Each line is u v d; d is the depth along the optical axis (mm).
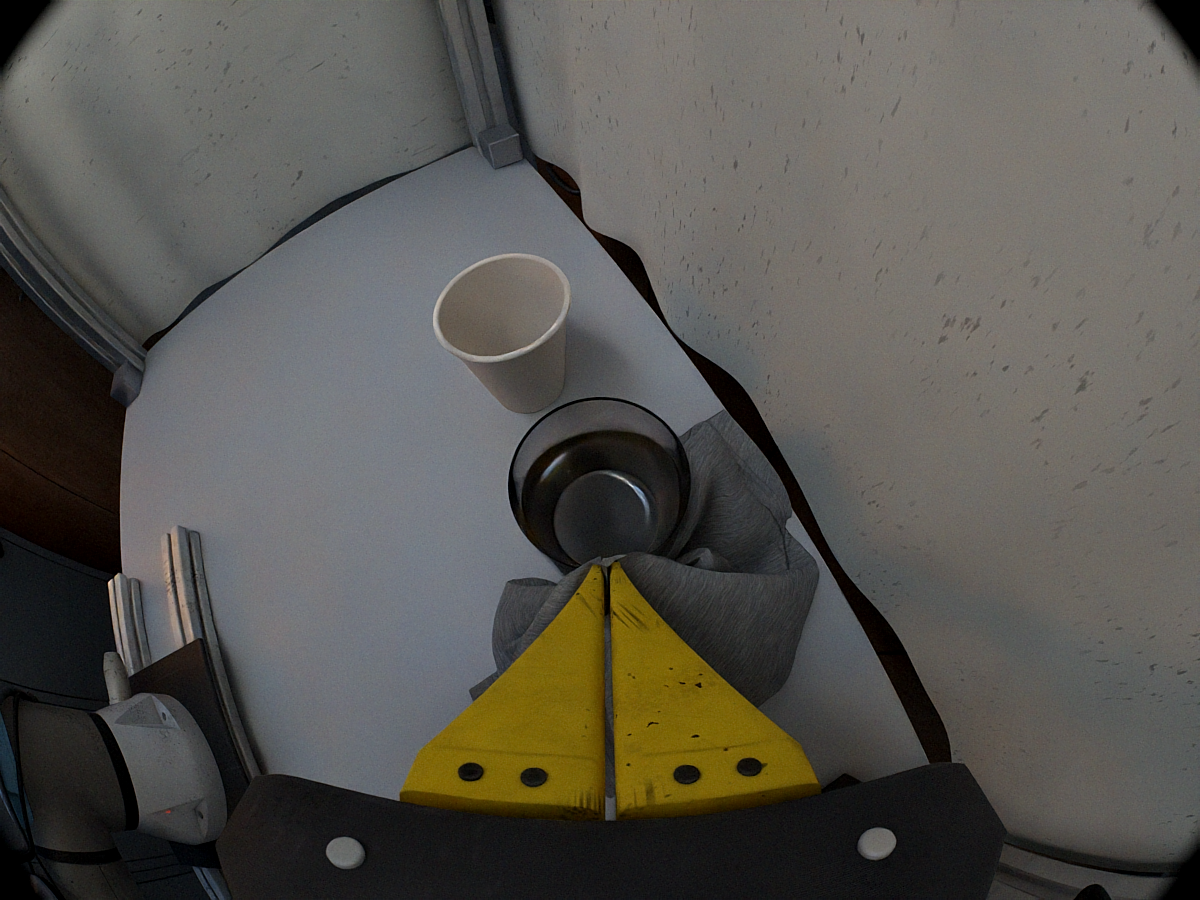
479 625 269
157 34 117
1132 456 66
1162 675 51
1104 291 60
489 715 82
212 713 209
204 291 1079
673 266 287
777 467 604
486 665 259
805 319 215
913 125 97
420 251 395
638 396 321
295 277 404
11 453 294
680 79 170
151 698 189
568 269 370
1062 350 82
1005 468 121
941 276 120
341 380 344
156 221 304
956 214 101
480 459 310
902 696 499
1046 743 120
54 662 289
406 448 317
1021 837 119
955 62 66
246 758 219
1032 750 130
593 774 67
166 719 185
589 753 72
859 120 118
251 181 353
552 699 88
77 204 186
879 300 156
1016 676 143
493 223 402
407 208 426
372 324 364
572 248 380
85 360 578
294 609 275
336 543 292
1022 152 65
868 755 219
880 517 209
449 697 252
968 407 131
